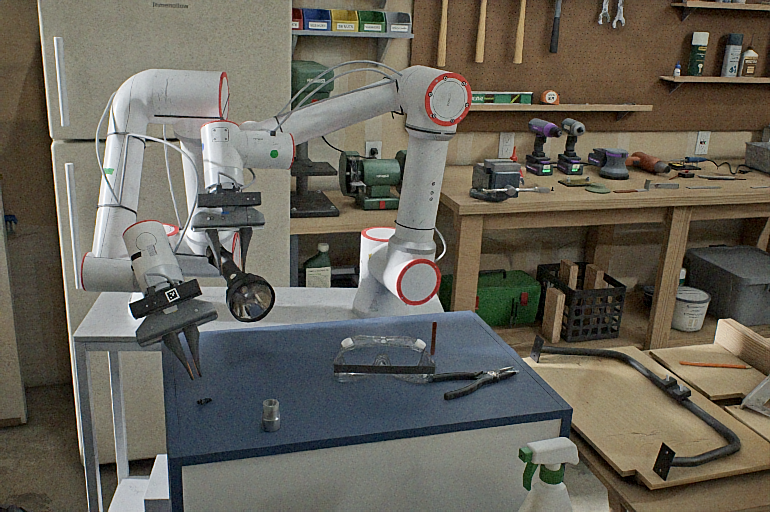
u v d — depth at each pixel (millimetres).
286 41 2303
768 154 3490
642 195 3015
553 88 3397
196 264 1865
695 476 1436
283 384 1412
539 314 3500
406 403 1367
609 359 1890
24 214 2954
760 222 3880
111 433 2552
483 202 2802
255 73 2308
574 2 3294
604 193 3014
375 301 1952
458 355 1559
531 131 3310
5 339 2756
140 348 1822
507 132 3421
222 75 1626
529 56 3315
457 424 1315
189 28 2214
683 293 3476
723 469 1462
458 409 1356
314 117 1740
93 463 1910
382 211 2996
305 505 1293
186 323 1385
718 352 1957
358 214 2941
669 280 3196
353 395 1386
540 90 3382
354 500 1319
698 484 1466
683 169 3508
